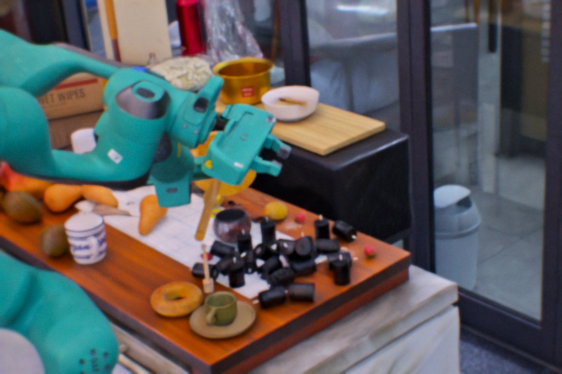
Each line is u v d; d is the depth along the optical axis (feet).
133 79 5.554
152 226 7.674
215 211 7.928
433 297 7.006
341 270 6.721
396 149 8.501
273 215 7.645
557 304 9.915
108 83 5.562
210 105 5.501
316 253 7.023
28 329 5.007
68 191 8.134
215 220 7.397
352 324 6.748
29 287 4.807
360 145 8.468
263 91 9.355
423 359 7.088
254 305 6.638
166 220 7.878
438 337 7.143
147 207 7.716
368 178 8.368
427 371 7.174
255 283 6.886
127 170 5.395
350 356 6.548
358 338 6.592
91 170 5.318
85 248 7.266
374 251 7.074
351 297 6.798
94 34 17.913
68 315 4.837
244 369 6.296
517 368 10.283
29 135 4.805
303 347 6.549
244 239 7.141
